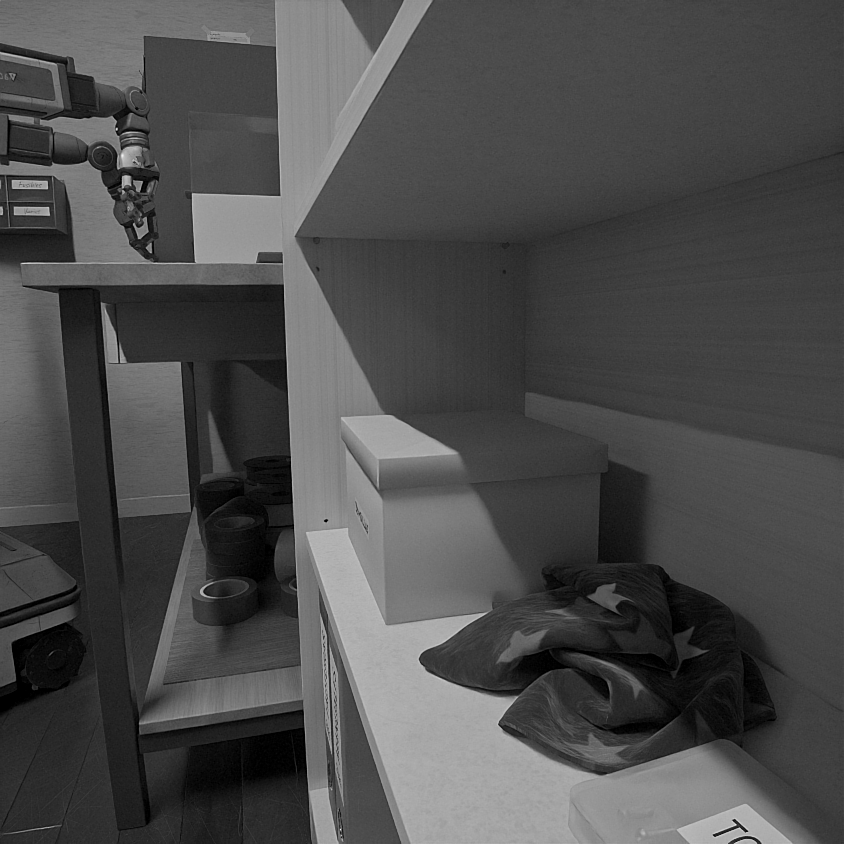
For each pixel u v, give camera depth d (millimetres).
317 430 735
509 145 352
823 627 390
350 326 730
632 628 385
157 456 2304
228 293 909
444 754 350
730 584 470
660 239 529
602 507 640
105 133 2111
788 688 404
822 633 391
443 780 329
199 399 2320
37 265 688
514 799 314
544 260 733
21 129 1254
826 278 377
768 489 430
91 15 2047
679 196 492
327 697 713
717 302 469
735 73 248
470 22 207
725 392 466
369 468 521
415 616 512
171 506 2335
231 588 1185
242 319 1179
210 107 1665
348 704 601
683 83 259
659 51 228
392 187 457
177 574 1336
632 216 564
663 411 538
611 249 600
